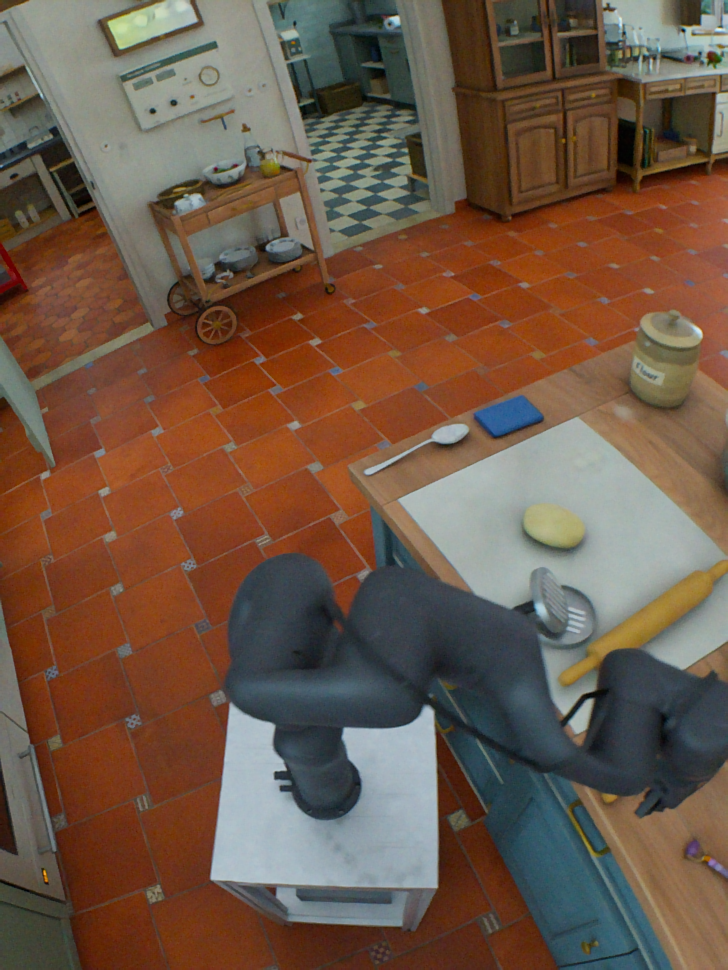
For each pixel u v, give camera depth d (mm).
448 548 1089
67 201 5383
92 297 4257
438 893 1571
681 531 897
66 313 4263
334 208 3788
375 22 4344
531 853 1216
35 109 4918
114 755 2218
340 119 4946
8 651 2489
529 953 1381
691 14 1853
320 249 2938
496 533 1062
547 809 1039
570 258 2647
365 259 3276
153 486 2864
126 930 1871
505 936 1433
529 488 1078
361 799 1029
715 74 1955
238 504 2603
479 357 2517
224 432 2877
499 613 480
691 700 416
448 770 1733
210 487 2719
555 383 1176
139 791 2108
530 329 2487
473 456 1168
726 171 2566
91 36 2178
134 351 3587
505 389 2363
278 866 1027
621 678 468
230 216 2716
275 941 1685
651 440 1007
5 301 4887
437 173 3062
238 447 2789
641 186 2779
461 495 1134
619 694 465
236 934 1739
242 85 2501
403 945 1538
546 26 1983
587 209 2830
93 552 2787
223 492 2673
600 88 2234
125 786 2138
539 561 998
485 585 1022
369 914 1493
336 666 491
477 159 2836
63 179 5600
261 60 2394
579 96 2287
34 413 3326
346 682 480
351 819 1019
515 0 1878
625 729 451
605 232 2660
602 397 1106
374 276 3146
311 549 2340
